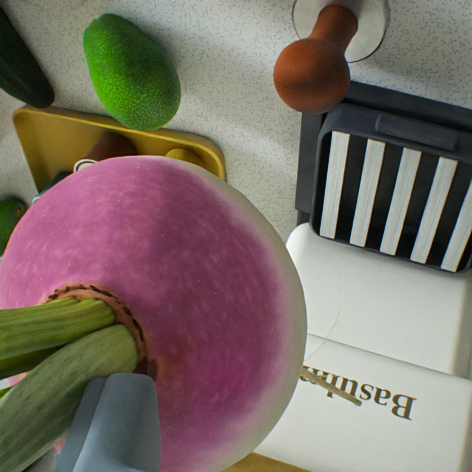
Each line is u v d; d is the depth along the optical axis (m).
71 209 0.136
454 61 0.375
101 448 0.086
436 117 0.384
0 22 0.460
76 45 0.475
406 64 0.389
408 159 0.377
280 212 0.531
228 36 0.422
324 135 0.395
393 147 0.407
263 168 0.501
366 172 0.396
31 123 0.556
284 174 0.498
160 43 0.447
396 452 0.254
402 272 0.446
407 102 0.388
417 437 0.258
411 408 0.267
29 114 0.548
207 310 0.126
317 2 0.363
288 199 0.517
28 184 0.636
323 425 0.263
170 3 0.418
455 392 0.271
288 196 0.514
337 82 0.318
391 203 0.408
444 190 0.383
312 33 0.344
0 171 0.637
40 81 0.495
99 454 0.085
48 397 0.098
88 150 0.557
